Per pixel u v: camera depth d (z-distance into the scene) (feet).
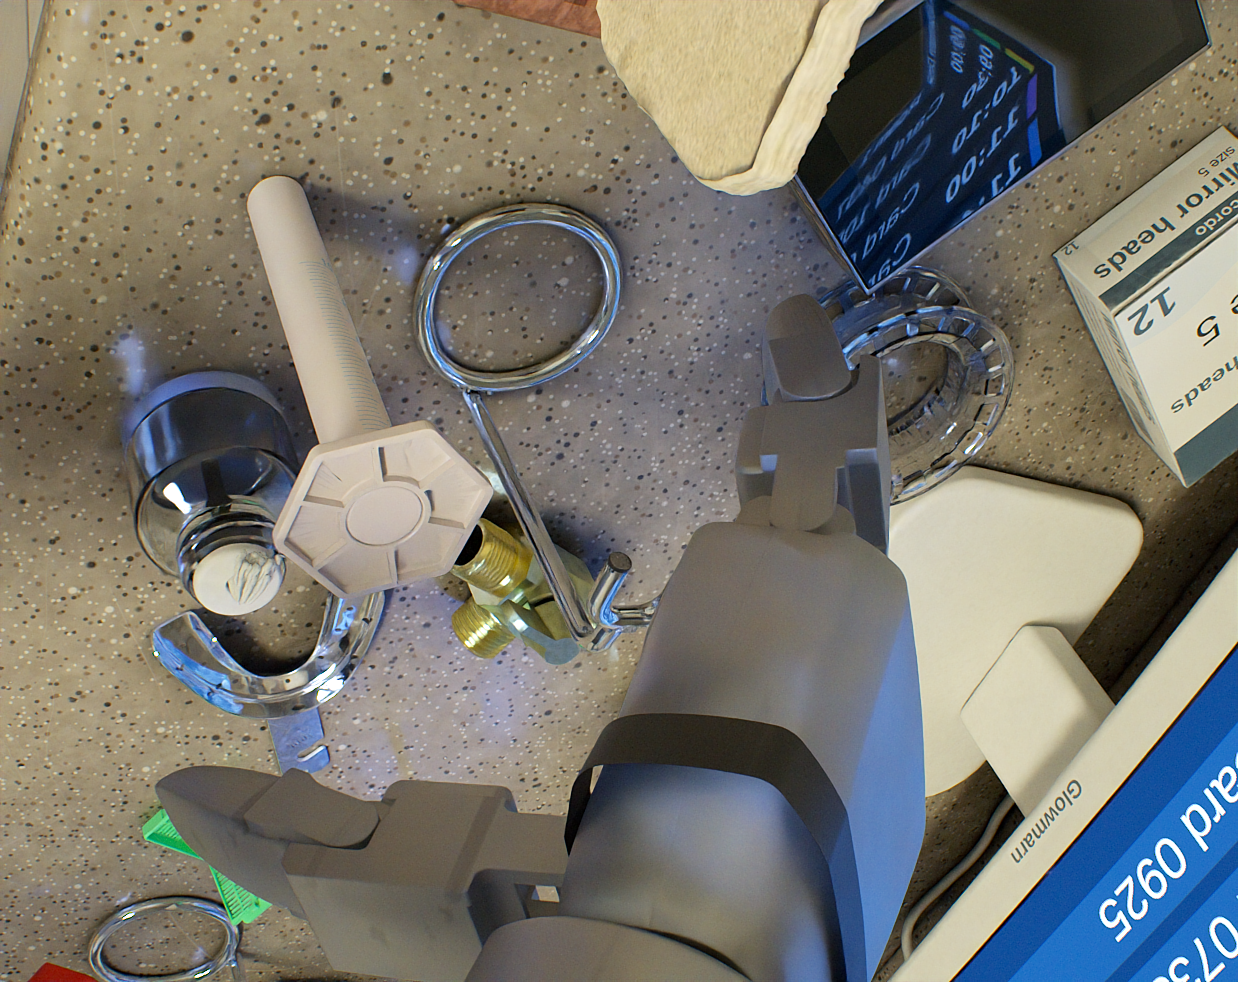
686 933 0.655
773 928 0.665
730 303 1.524
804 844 0.683
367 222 1.298
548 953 0.632
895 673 0.784
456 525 0.994
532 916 0.821
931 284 1.614
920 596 1.920
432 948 0.784
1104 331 1.666
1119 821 1.758
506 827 0.782
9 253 1.192
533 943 0.642
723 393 1.607
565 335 1.471
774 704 0.702
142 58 1.113
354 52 1.183
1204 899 1.635
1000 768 2.057
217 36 1.126
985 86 1.331
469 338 1.428
